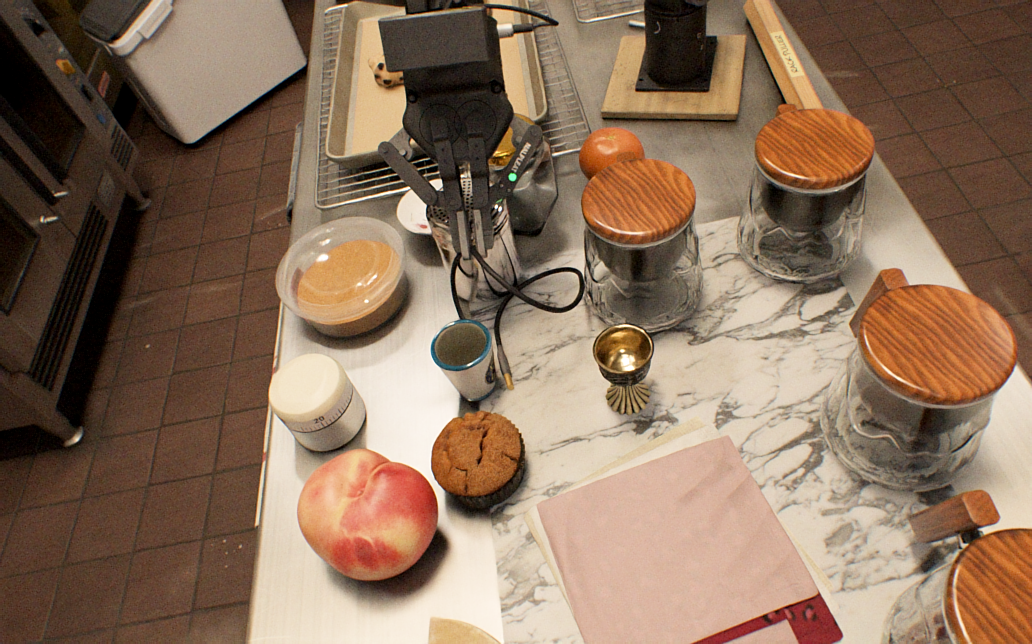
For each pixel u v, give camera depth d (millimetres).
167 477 1698
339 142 805
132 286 2119
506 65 859
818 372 575
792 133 567
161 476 1702
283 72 2584
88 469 1747
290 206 935
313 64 975
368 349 661
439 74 520
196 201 2317
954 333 438
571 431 577
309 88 941
